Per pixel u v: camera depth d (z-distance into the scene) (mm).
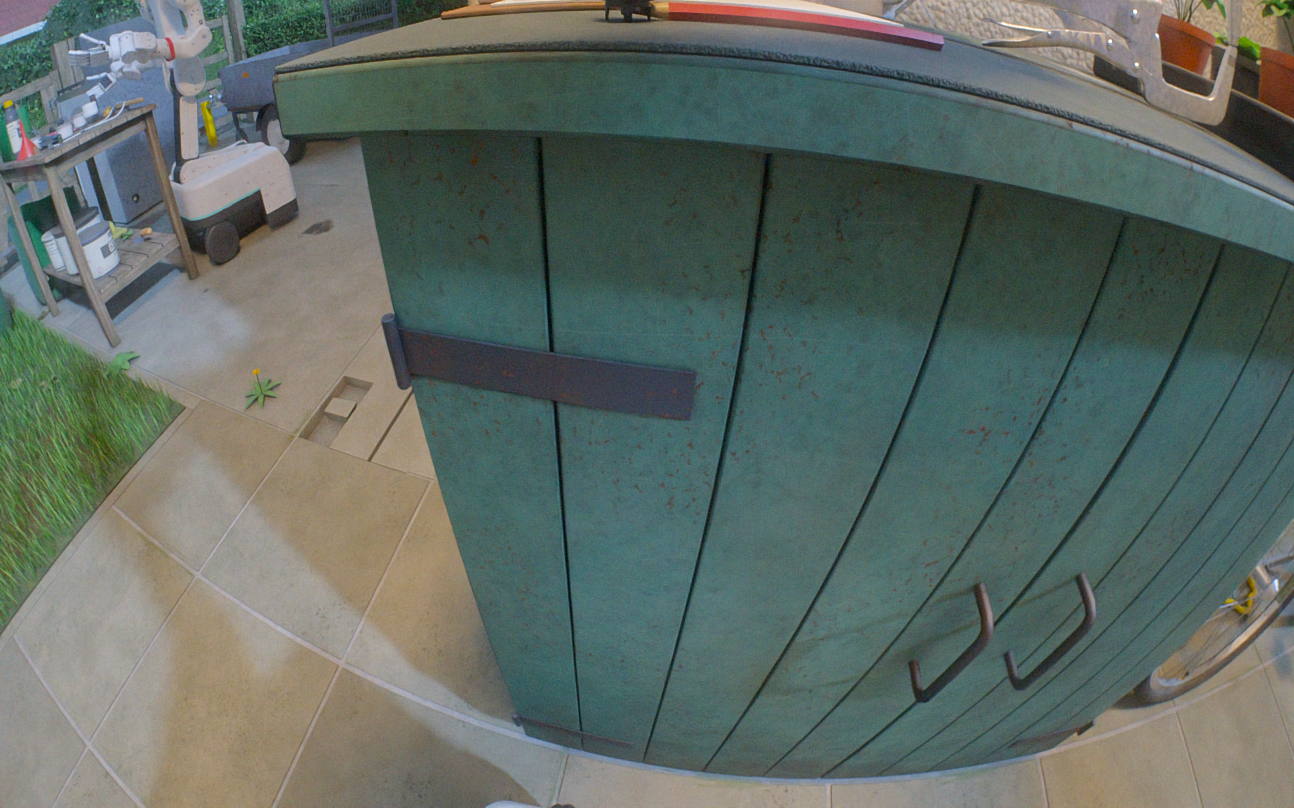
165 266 2069
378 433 1252
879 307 197
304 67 180
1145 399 171
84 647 629
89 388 1266
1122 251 149
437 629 836
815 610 308
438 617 857
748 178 188
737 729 451
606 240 216
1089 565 234
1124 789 328
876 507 250
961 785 487
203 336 1592
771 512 269
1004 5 445
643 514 293
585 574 342
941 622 292
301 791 552
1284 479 141
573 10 282
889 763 470
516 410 277
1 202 2025
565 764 642
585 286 229
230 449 1169
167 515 965
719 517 280
